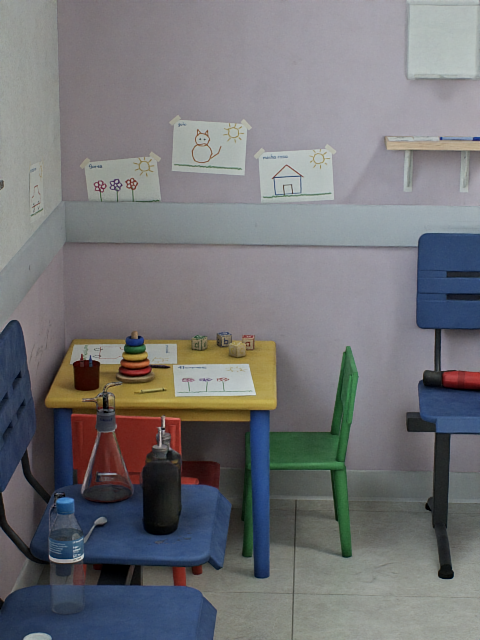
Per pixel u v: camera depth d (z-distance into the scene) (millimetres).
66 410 4168
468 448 4799
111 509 3566
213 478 4518
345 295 4698
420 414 4279
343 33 4510
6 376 3425
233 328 4737
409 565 4363
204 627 3019
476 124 4558
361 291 4693
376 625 3997
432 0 4472
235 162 4612
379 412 4782
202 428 4818
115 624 2995
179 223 4652
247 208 4633
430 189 4609
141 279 4711
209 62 4545
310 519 4687
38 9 4227
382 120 4566
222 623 4004
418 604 4119
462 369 4739
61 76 4573
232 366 4431
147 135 4605
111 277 4714
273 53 4532
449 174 4596
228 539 4536
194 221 4649
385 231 4633
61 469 4205
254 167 4615
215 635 3938
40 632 2961
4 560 3862
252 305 4717
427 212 4614
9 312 3811
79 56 4557
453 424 4223
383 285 4685
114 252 4694
